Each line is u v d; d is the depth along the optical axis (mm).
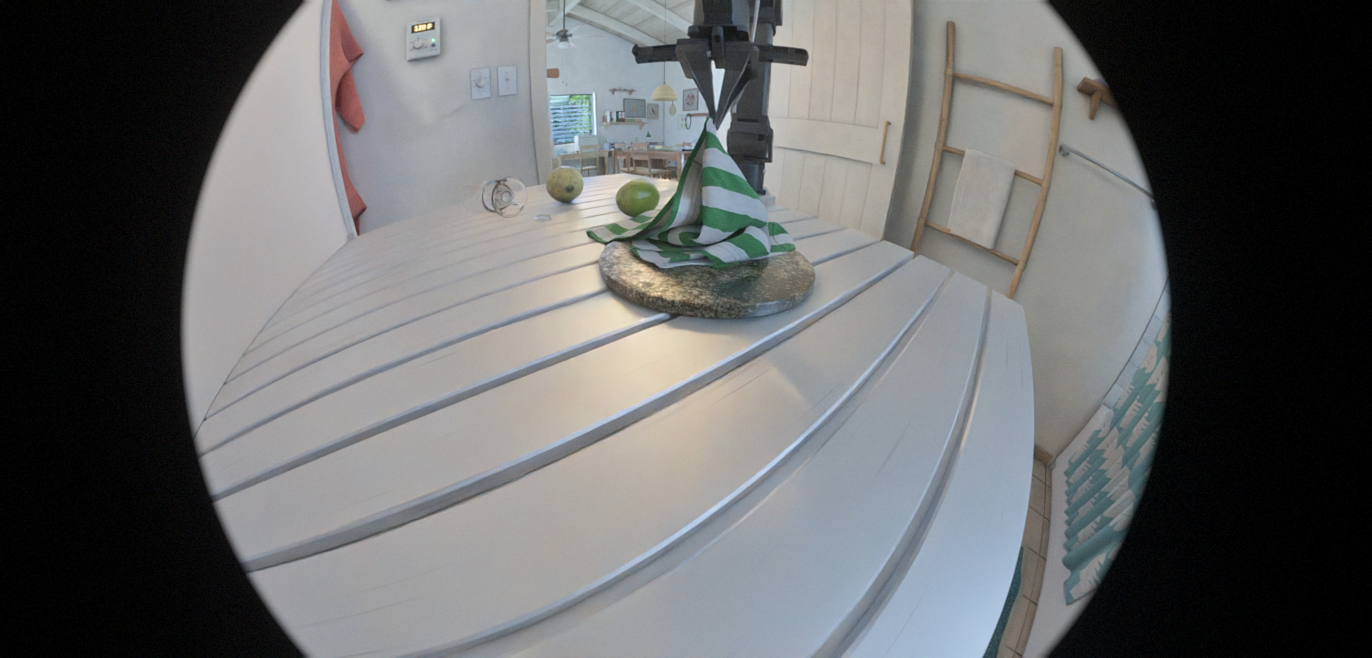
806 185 1255
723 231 256
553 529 92
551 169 1082
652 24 4263
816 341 189
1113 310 404
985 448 108
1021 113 507
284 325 194
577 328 198
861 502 99
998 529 72
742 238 253
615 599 82
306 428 101
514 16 671
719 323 205
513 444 122
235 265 131
